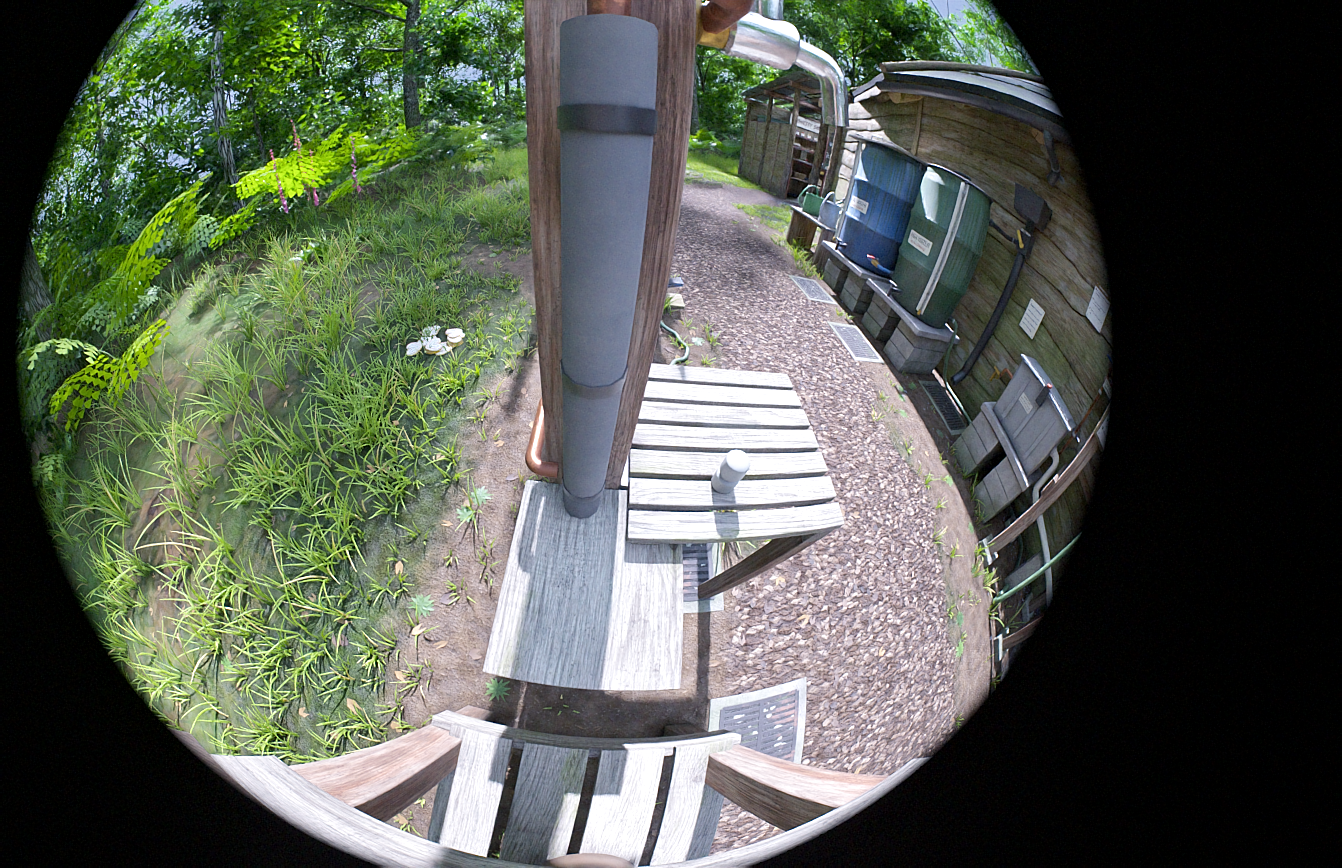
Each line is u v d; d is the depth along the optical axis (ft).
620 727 1.295
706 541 1.085
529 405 4.016
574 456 0.937
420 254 7.460
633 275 0.578
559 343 0.880
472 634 1.952
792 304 6.071
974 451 2.108
